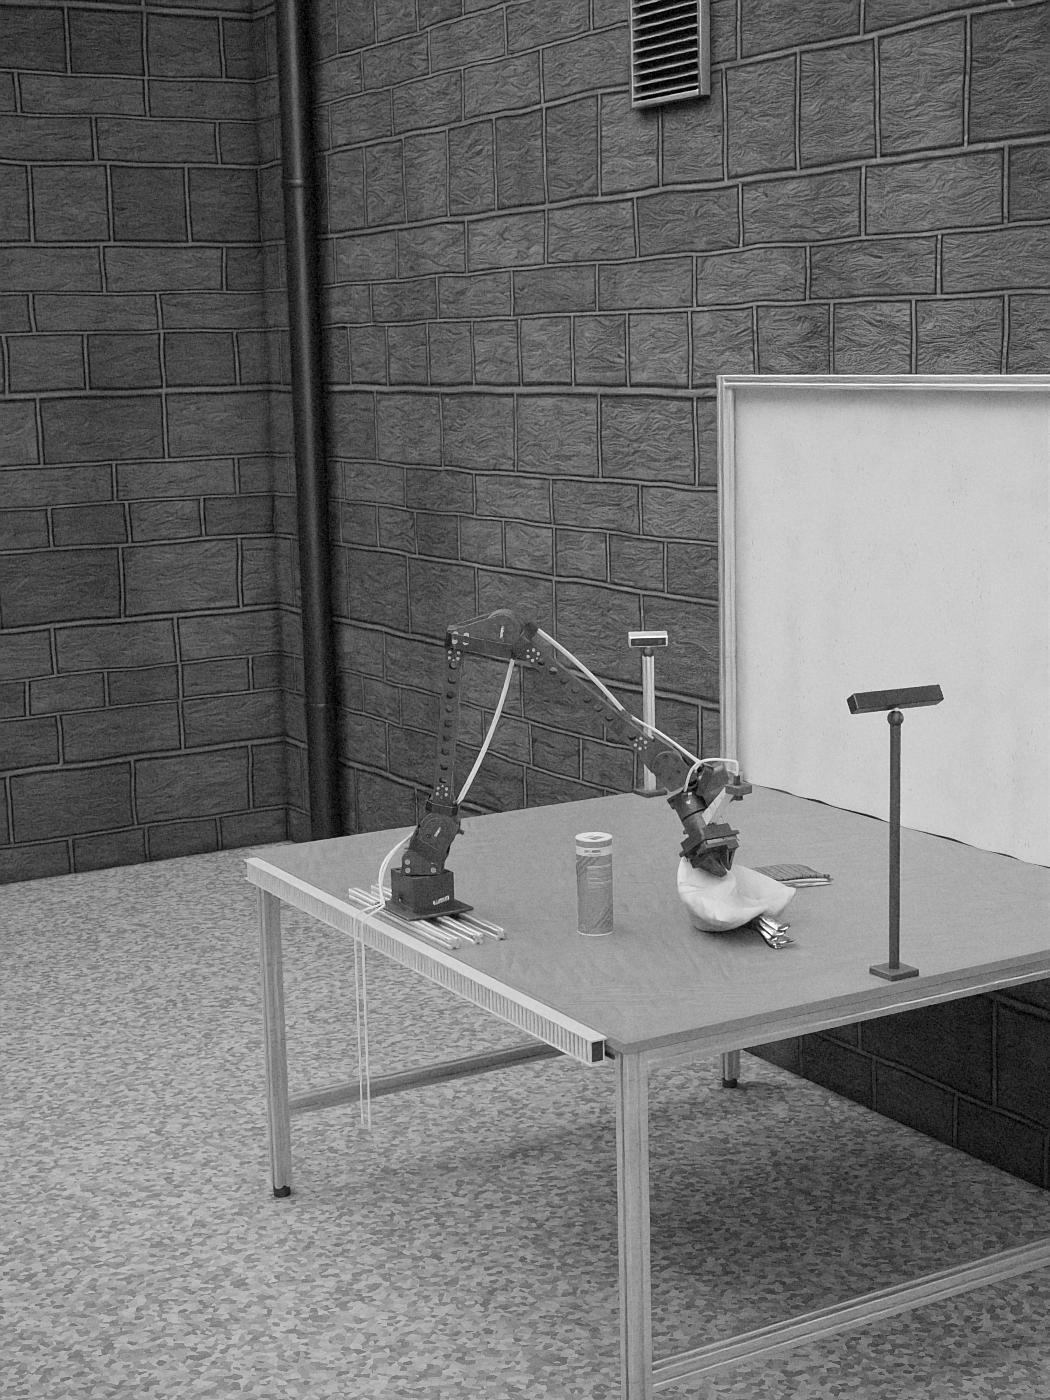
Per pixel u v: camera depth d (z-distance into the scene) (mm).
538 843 4454
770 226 4953
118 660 7438
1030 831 4175
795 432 4724
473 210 6166
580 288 5705
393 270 6648
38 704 7307
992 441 4160
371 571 7021
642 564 5586
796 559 4769
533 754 6204
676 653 5491
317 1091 4587
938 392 4285
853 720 4647
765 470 4831
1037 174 4189
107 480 7328
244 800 7764
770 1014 3302
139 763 7531
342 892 4093
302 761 7694
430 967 3664
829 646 4701
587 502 5792
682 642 5461
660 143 5306
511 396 6090
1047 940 3649
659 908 3919
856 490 4547
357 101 6739
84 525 7307
